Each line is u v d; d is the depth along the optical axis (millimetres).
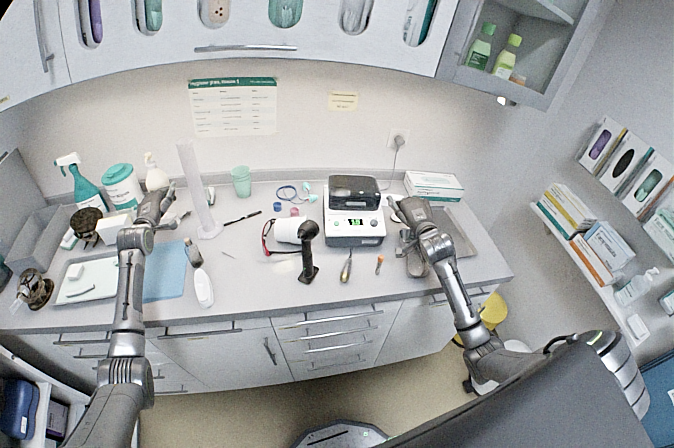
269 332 768
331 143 940
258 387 1227
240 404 1139
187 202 773
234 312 594
